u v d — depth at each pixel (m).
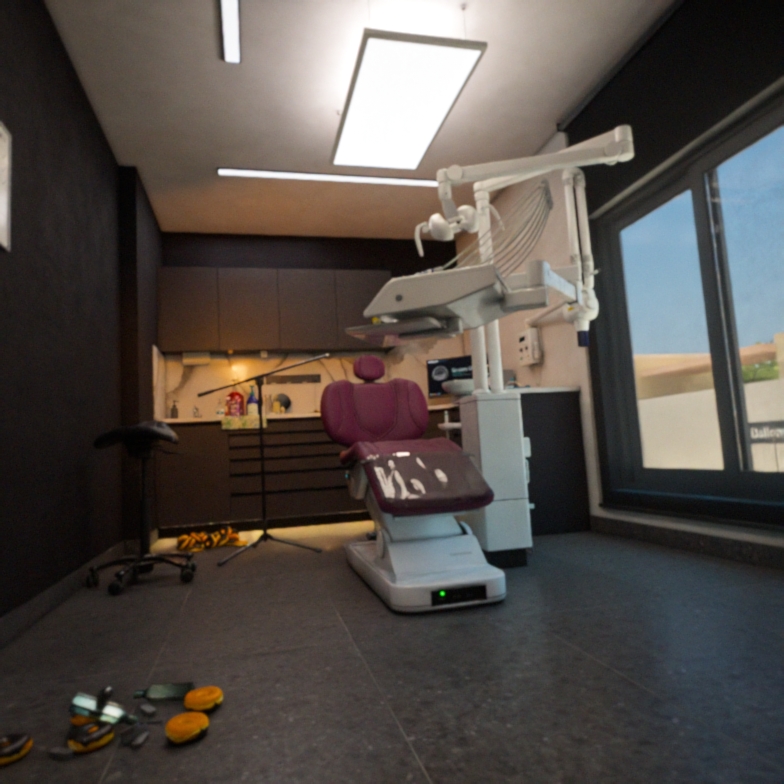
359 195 4.872
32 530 2.309
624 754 1.094
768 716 1.206
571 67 3.359
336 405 3.438
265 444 4.792
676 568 2.576
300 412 5.476
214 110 3.571
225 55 3.075
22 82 2.361
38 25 2.573
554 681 1.444
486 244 3.053
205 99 3.457
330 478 4.885
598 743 1.139
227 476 4.693
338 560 3.245
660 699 1.312
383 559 2.505
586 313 3.336
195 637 1.979
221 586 2.753
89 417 3.180
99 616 2.332
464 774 1.059
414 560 2.372
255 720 1.326
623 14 2.962
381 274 5.455
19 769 1.169
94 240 3.410
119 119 3.606
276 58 3.138
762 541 2.522
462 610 2.115
